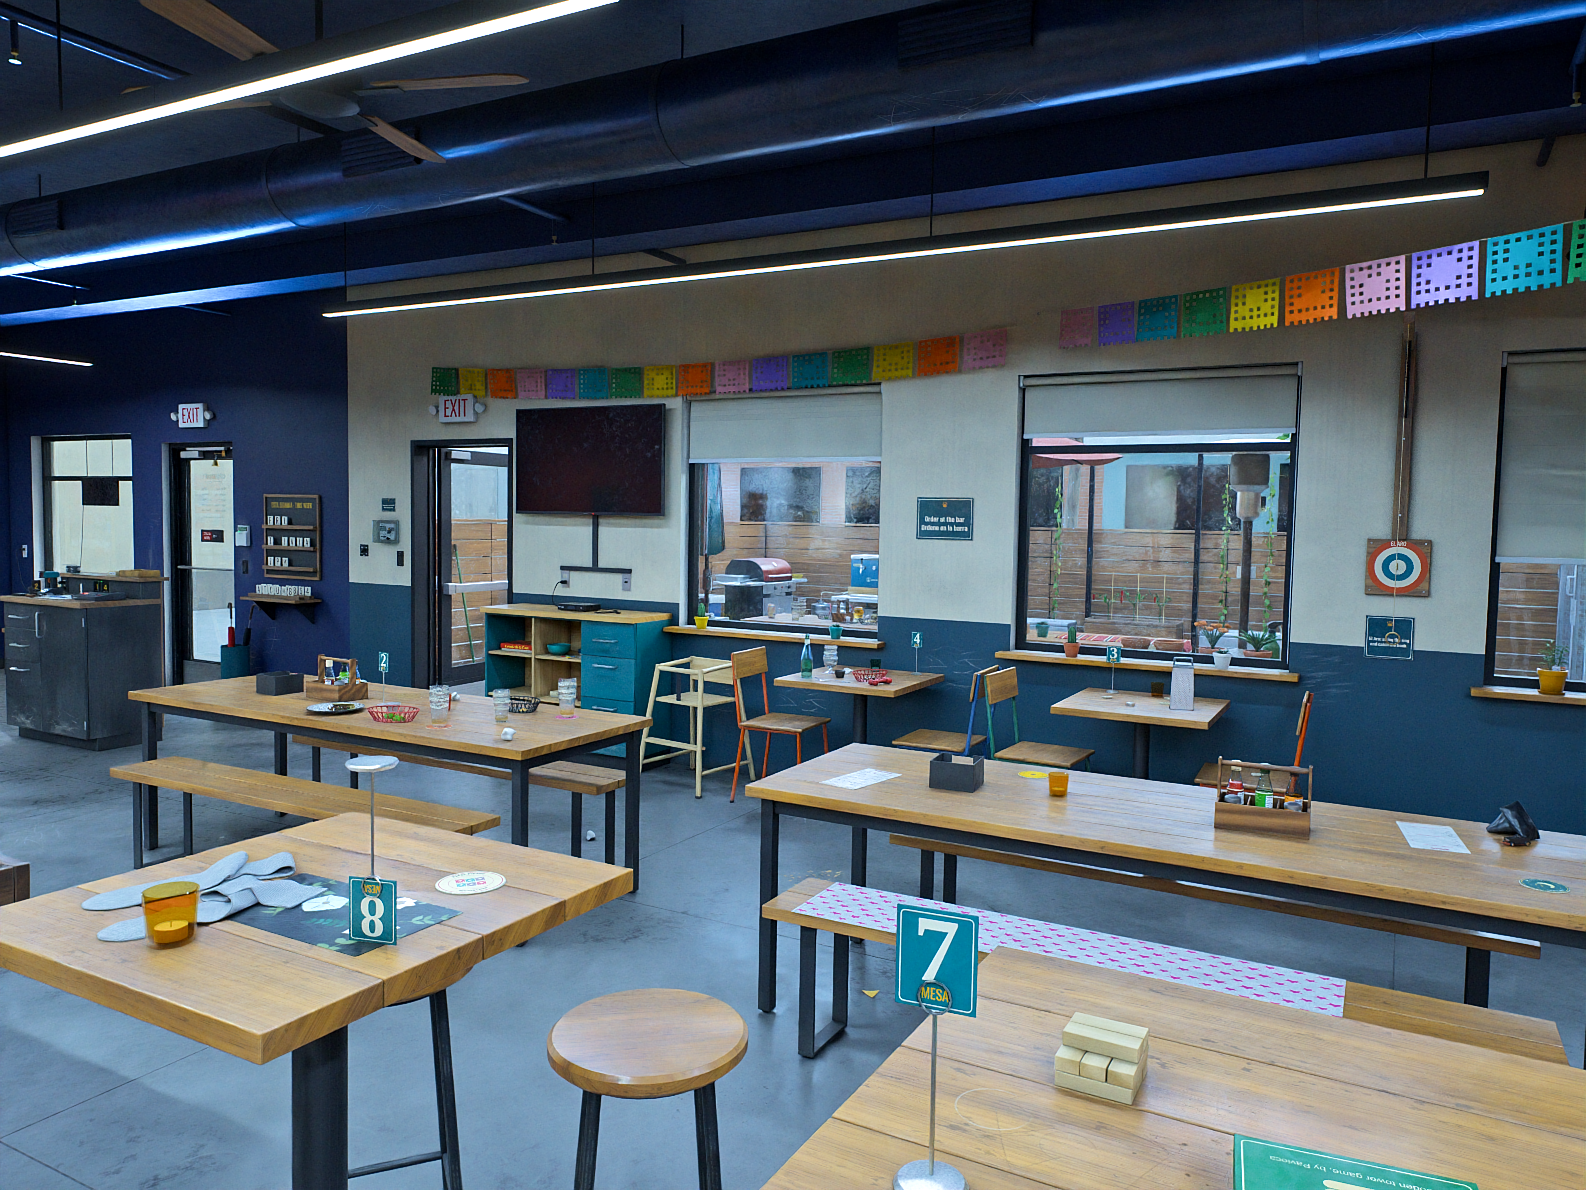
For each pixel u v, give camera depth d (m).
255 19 3.865
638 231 5.790
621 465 7.150
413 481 8.197
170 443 9.685
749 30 3.864
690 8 3.707
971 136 4.885
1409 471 5.090
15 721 7.593
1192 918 4.542
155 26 3.942
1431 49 3.720
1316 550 5.315
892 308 6.310
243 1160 2.754
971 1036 1.207
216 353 9.234
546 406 7.564
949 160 4.960
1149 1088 1.105
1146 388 5.714
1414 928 3.264
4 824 5.597
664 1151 2.815
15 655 7.557
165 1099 3.031
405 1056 3.282
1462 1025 2.610
